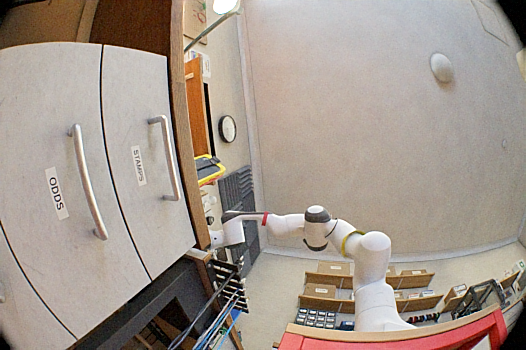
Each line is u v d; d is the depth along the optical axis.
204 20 1.115
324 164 1.821
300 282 1.752
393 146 1.465
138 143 0.232
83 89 0.139
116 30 0.309
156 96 0.254
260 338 1.142
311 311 1.228
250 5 1.563
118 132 0.199
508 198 0.651
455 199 1.213
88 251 0.151
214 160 0.523
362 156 1.633
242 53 1.769
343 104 1.572
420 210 1.463
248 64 1.817
